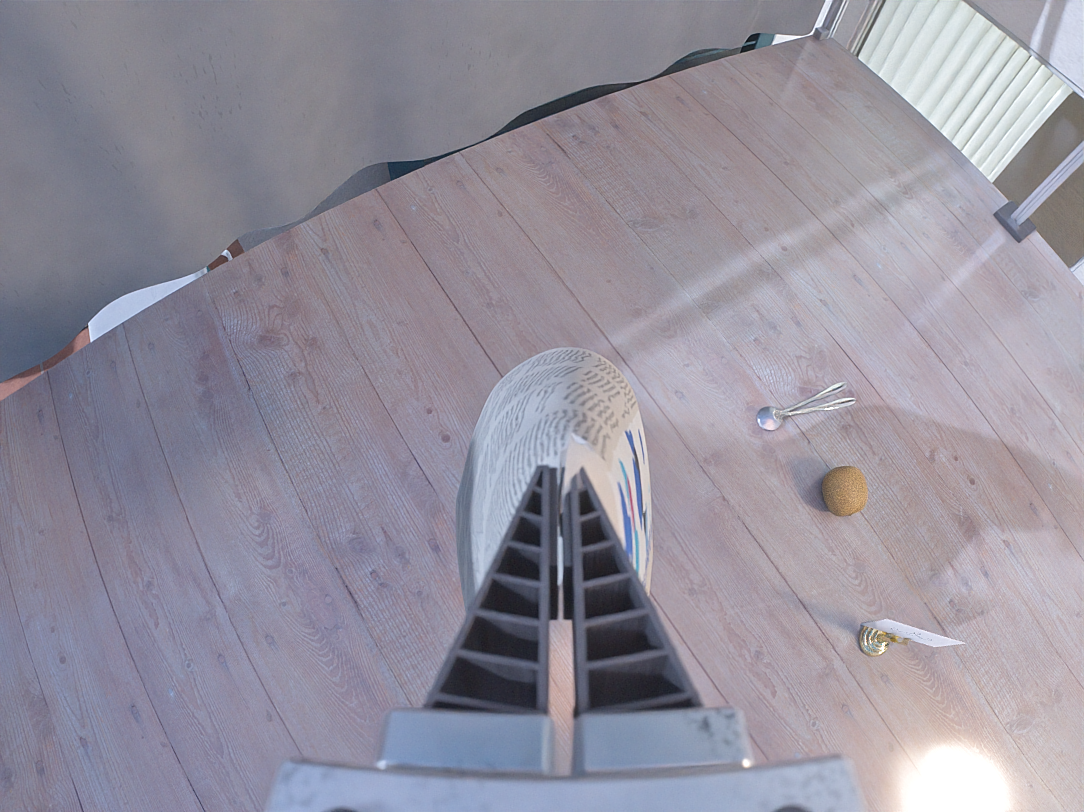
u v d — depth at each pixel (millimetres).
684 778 65
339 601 523
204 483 555
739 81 841
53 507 528
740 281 688
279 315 633
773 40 1210
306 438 581
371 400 601
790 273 698
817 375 645
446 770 79
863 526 580
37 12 337
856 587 555
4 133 397
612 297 666
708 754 80
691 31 811
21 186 439
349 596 525
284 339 622
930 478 605
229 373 603
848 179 775
